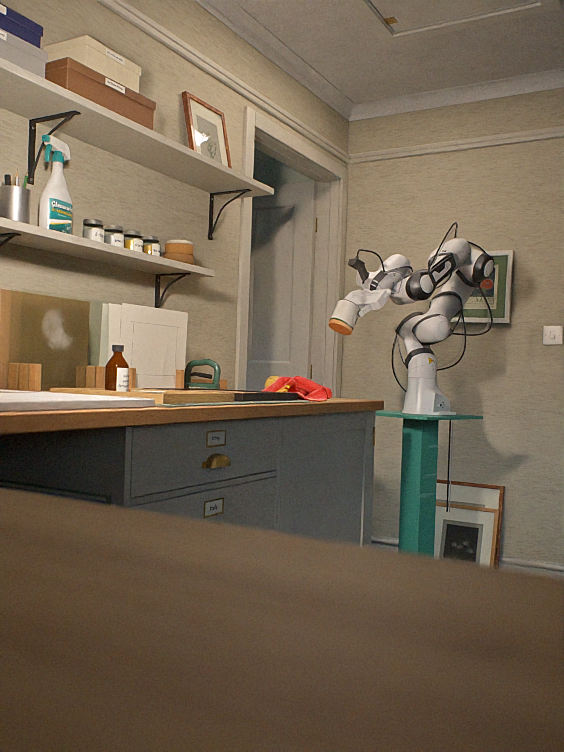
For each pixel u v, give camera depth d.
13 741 0.181
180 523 0.449
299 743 0.185
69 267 2.143
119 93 2.007
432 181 3.574
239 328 2.926
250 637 0.258
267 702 0.208
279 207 3.857
